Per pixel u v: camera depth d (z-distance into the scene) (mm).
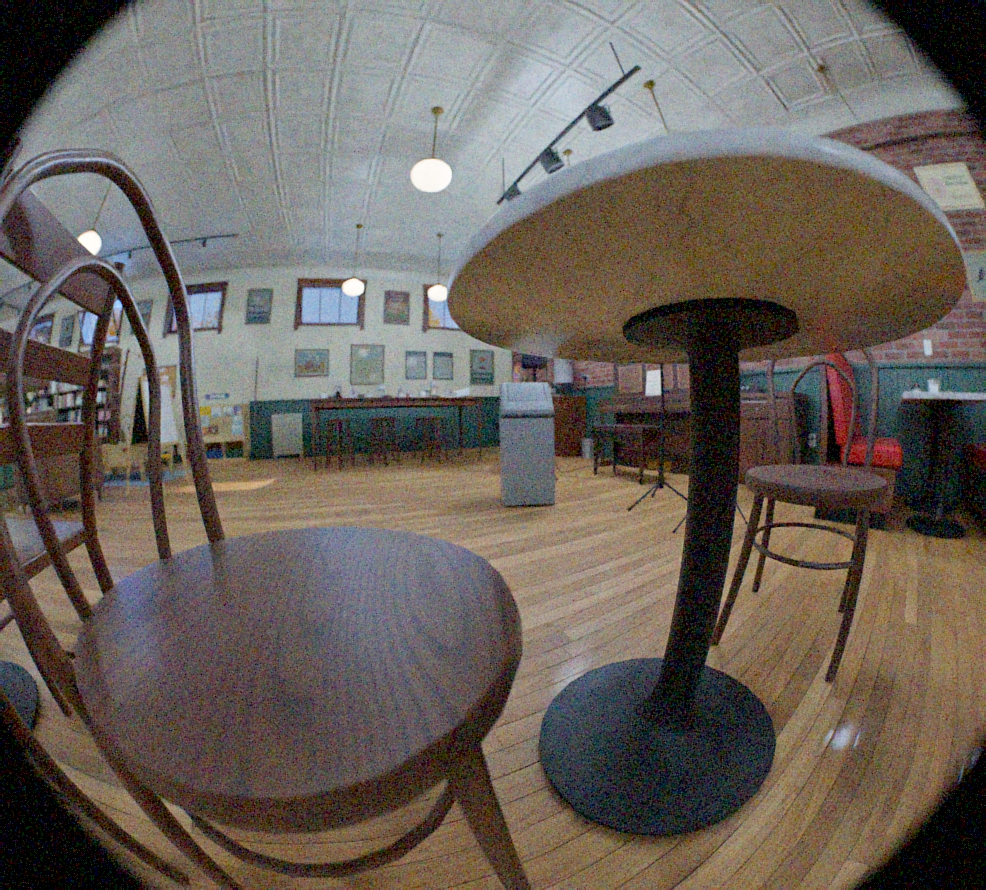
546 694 616
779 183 107
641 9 931
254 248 4150
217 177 2289
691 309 316
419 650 187
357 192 3433
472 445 6967
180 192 2191
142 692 79
